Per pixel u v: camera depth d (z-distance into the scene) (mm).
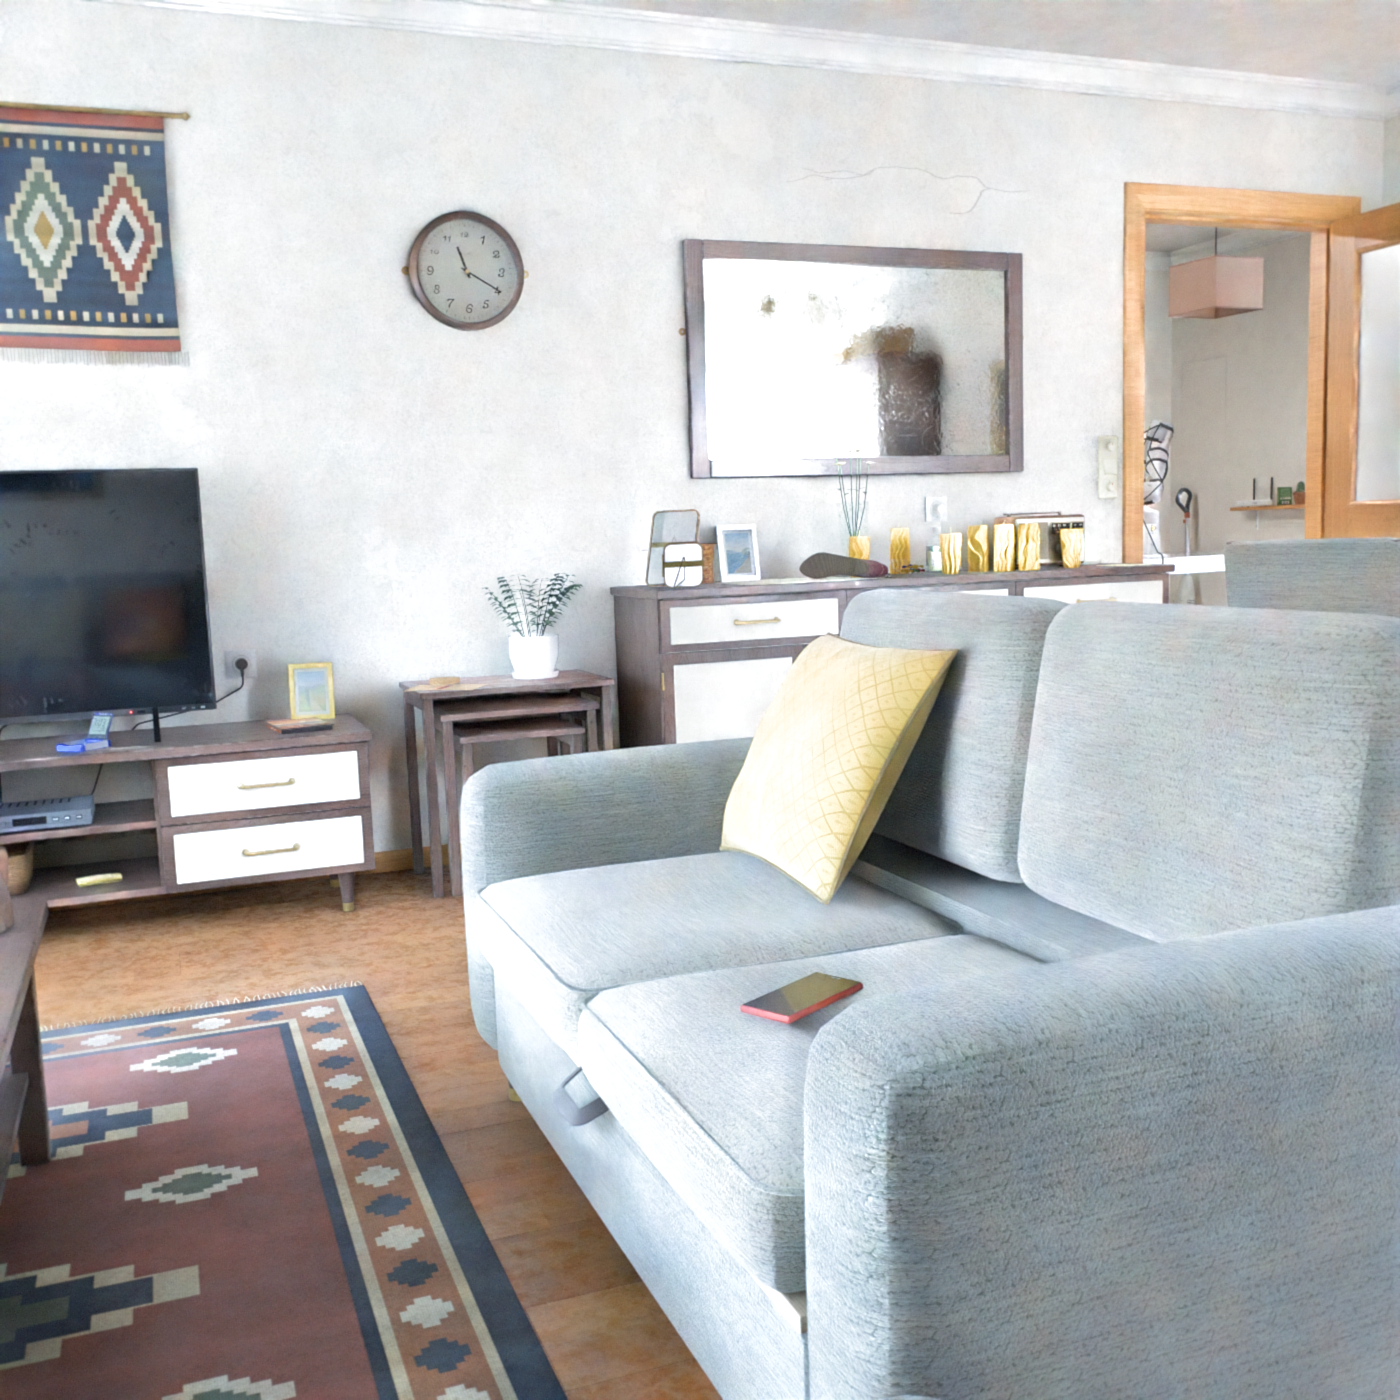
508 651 4326
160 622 3702
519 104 4165
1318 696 1455
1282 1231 1190
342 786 3702
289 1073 2644
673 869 2307
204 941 3570
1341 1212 1212
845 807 2046
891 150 4613
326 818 3700
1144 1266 1139
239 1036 2854
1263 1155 1173
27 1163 2283
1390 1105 1220
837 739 2086
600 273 4306
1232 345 8035
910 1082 1062
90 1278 1924
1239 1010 1165
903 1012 1122
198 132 3862
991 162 4749
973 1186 1071
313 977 3241
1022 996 1141
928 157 4663
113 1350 1749
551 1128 2030
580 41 4196
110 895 3543
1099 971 1189
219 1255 1974
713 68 4367
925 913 2022
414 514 4180
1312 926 1293
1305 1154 1190
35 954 2025
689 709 4074
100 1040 2860
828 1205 1114
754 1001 1608
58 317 3766
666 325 4399
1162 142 4986
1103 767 1763
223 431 3965
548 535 4333
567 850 2380
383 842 4249
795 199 4510
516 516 4291
